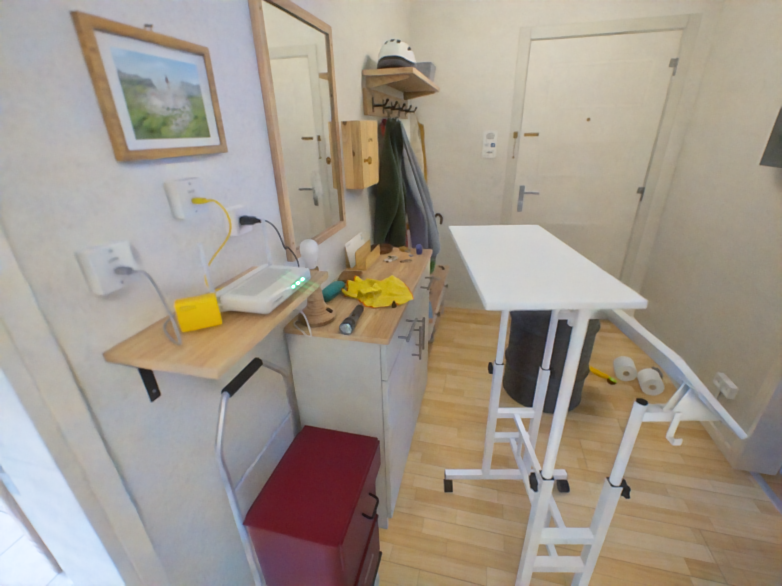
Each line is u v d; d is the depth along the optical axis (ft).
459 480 5.611
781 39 5.522
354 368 3.909
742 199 6.070
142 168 2.206
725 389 5.958
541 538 3.365
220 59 2.754
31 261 1.699
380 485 4.600
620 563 4.504
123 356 2.022
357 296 4.436
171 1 2.305
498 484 5.535
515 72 8.292
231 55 2.864
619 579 4.346
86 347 1.973
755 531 4.824
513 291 2.383
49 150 1.733
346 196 5.472
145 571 2.416
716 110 6.981
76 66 1.815
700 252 7.108
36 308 1.695
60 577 4.485
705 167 7.180
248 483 3.579
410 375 5.358
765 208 5.556
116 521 2.181
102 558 2.186
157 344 2.124
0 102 1.546
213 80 2.621
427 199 7.941
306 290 2.813
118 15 1.993
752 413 5.411
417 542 4.781
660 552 4.611
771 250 5.373
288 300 2.644
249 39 3.055
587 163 8.701
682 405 2.701
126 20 2.038
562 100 8.305
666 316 8.173
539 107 8.465
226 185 2.930
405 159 7.287
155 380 2.406
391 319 4.004
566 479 5.400
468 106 8.796
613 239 9.255
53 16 1.704
